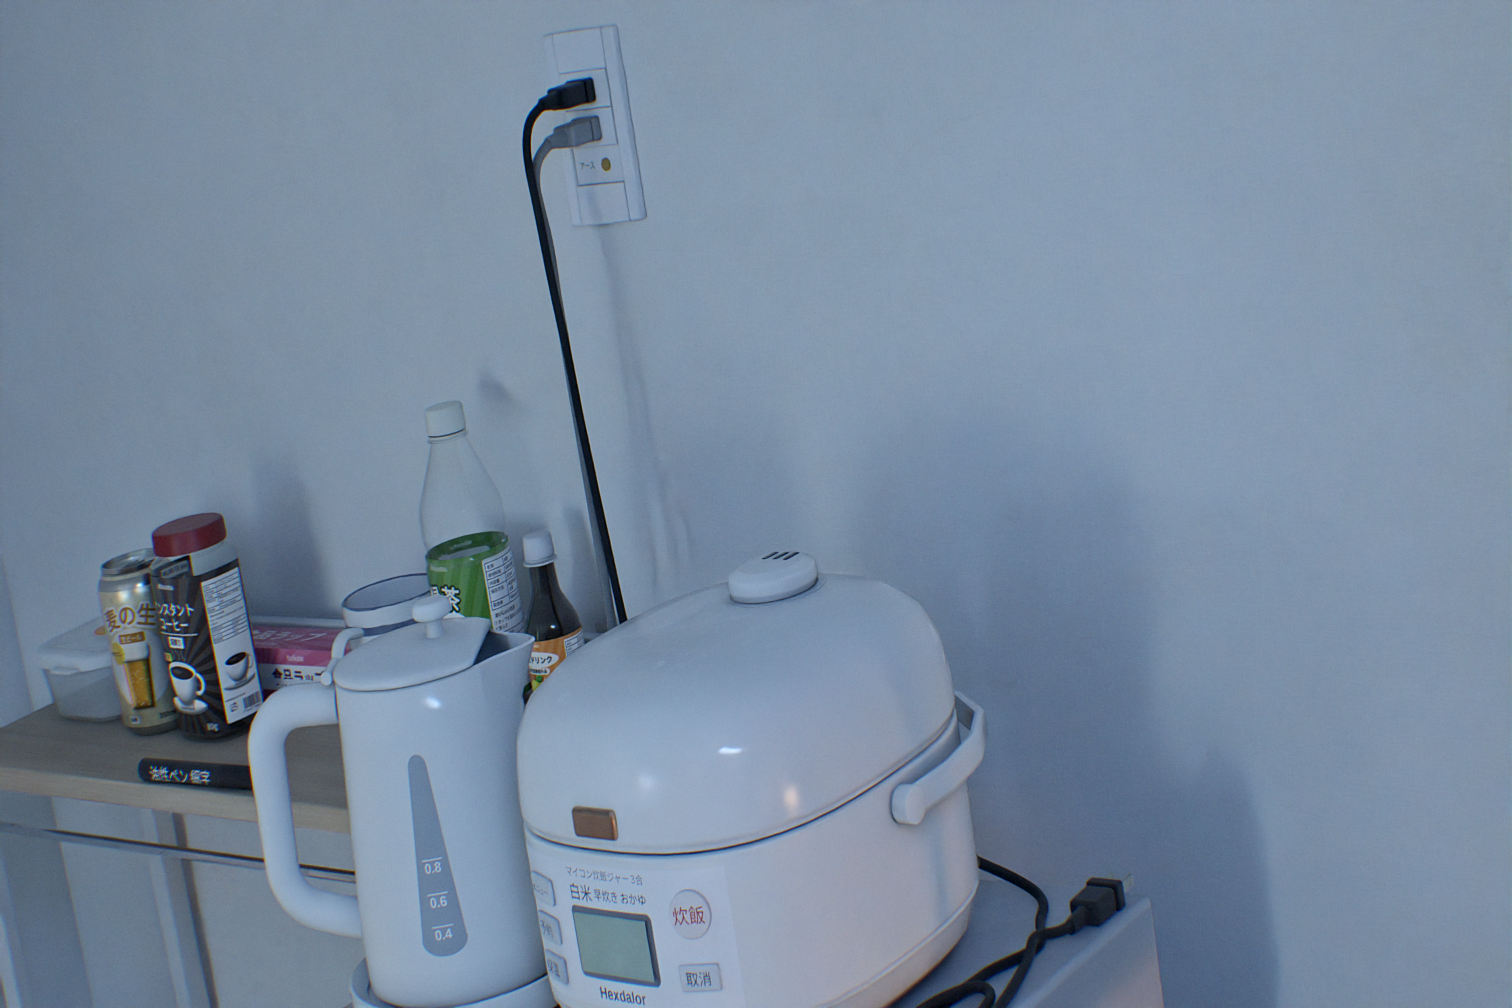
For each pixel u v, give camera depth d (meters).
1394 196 1.643
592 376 2.095
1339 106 1.652
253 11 2.237
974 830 1.964
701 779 1.495
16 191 2.494
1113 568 1.836
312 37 2.200
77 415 2.515
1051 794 1.913
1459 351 1.641
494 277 2.135
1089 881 1.668
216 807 2.131
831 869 1.520
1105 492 1.825
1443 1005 1.754
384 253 2.207
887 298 1.901
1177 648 1.819
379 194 2.194
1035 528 1.868
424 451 2.232
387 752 1.665
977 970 1.624
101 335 2.465
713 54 1.946
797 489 1.993
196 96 2.306
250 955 2.544
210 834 2.538
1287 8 1.658
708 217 1.985
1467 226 1.618
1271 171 1.692
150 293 2.407
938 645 1.614
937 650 1.610
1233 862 1.831
